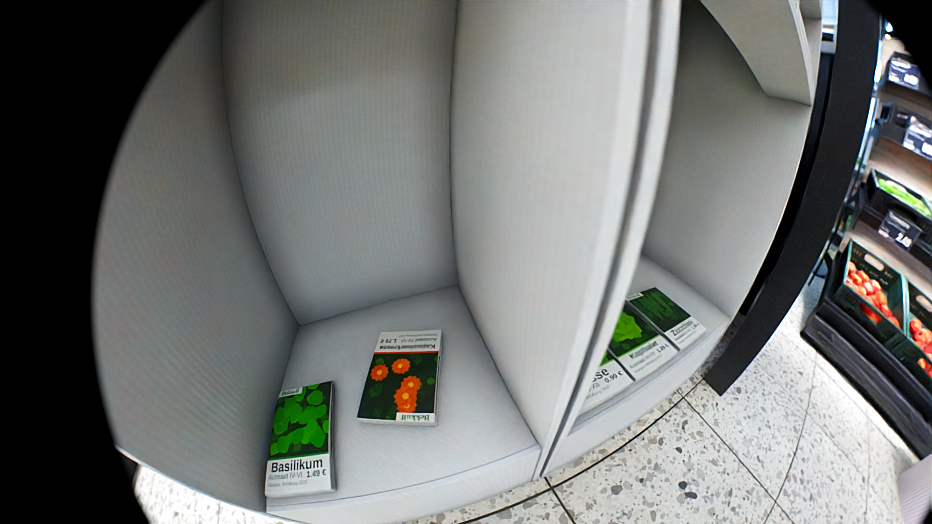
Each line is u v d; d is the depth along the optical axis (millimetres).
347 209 215
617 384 220
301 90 107
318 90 119
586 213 70
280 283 201
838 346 379
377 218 242
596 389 215
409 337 249
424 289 331
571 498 252
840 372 381
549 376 124
